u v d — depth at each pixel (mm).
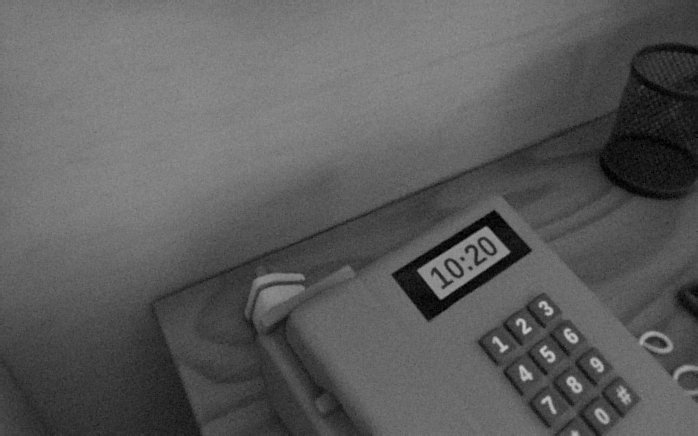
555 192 514
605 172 528
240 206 433
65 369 438
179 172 390
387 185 500
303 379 311
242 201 431
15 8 290
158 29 331
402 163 494
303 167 442
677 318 415
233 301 434
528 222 488
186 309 429
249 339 409
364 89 429
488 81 489
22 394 421
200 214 419
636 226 482
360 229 486
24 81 311
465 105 492
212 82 365
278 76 387
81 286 403
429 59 443
